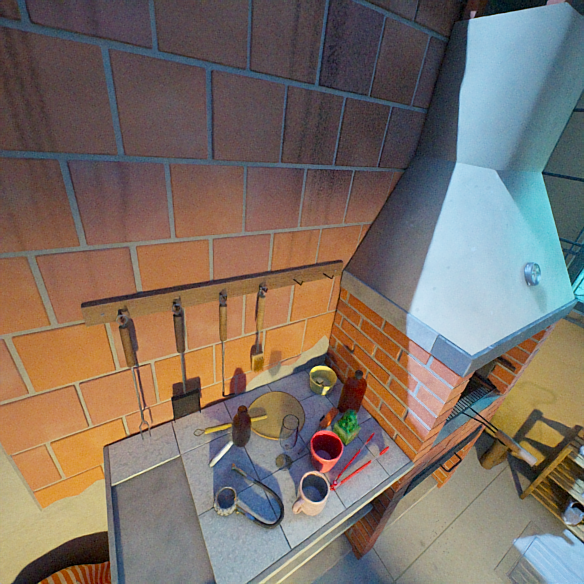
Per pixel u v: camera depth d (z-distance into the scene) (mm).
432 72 972
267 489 916
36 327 709
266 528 830
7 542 957
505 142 853
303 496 849
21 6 478
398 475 1013
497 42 829
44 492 950
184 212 764
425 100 1013
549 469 1708
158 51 593
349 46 783
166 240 780
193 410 1055
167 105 639
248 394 1229
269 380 1289
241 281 930
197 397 1034
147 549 778
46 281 674
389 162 1060
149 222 731
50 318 721
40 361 749
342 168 971
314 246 1061
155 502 870
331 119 860
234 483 929
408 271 1003
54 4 491
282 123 795
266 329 1145
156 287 822
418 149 1085
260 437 1072
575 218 1627
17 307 669
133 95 601
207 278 894
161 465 961
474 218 894
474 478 1950
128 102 602
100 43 545
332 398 1263
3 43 484
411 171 1092
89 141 599
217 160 752
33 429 826
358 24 768
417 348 961
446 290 900
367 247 1147
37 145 562
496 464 2033
